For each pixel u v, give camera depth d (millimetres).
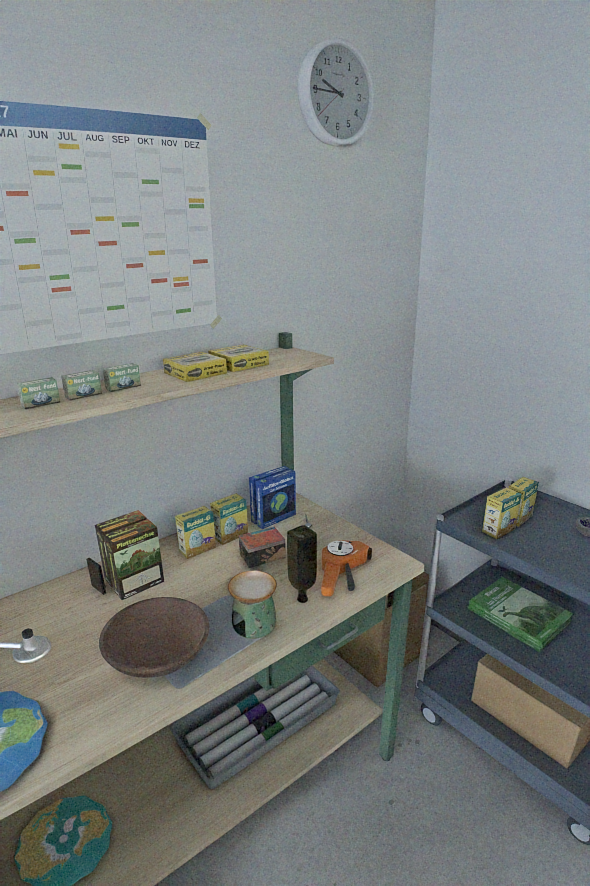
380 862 1600
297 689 1967
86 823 1504
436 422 2286
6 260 1218
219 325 1641
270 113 1531
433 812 1745
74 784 1647
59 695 1136
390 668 1757
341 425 2131
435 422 2290
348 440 2185
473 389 2098
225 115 1448
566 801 1594
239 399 1774
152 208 1398
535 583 2012
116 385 1341
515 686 1758
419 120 1910
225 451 1802
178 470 1704
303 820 1730
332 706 1933
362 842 1659
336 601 1427
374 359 2139
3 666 1212
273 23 1450
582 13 1455
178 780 1665
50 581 1517
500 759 1777
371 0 1626
